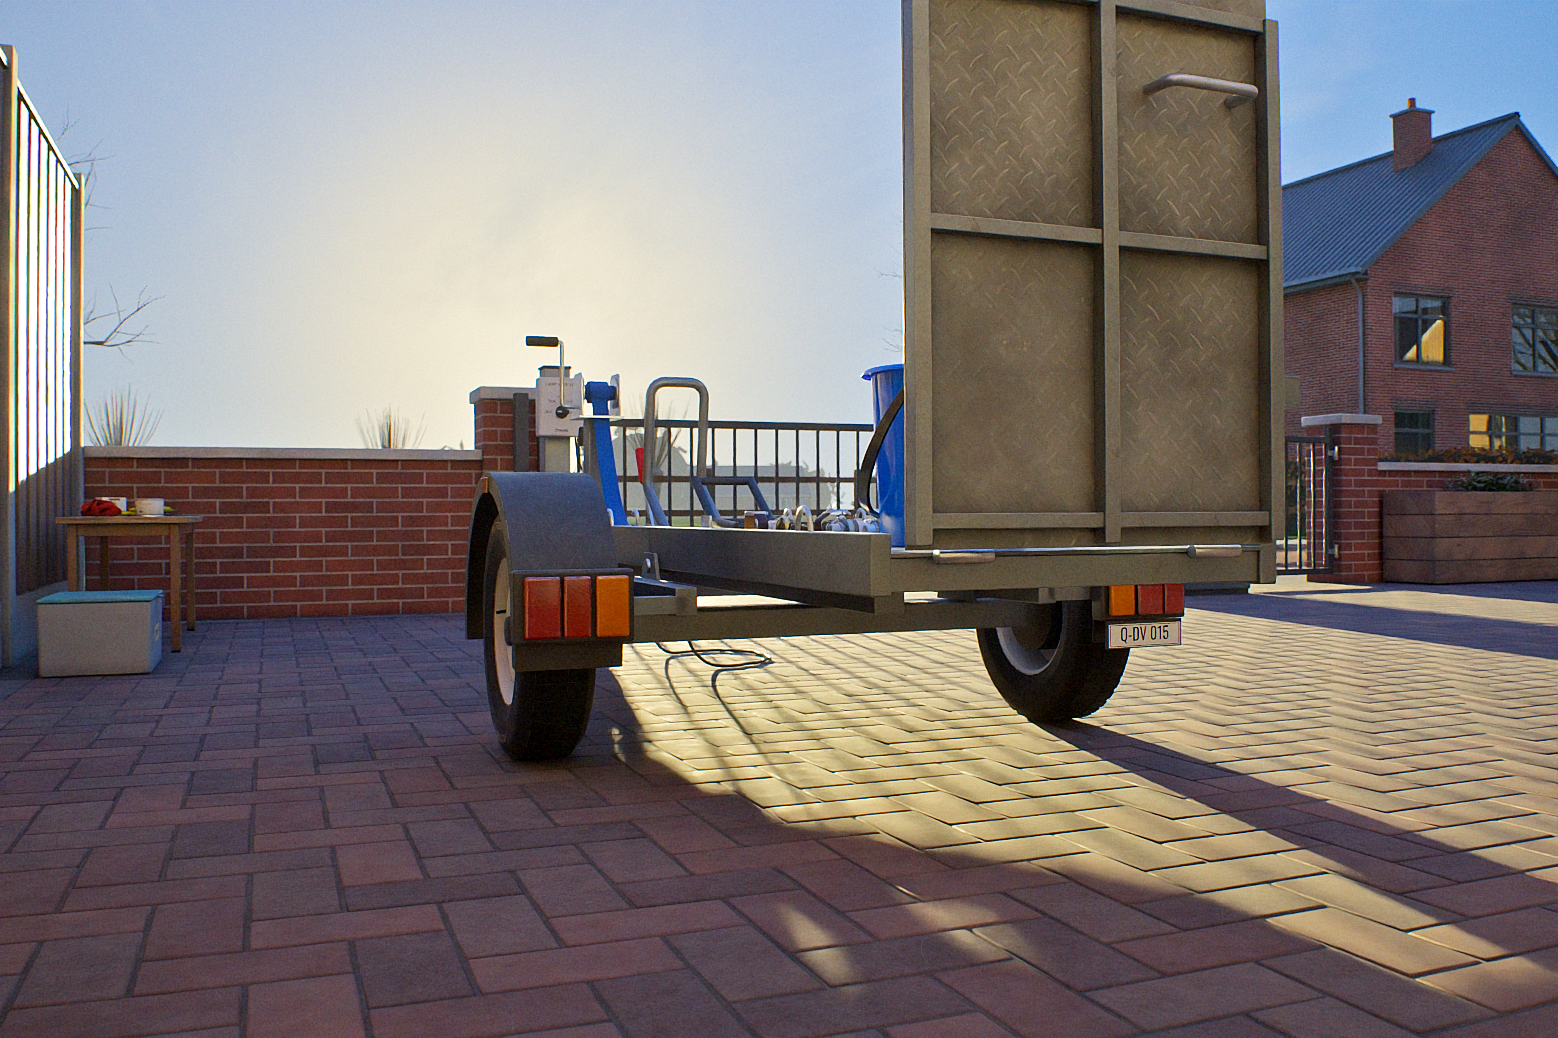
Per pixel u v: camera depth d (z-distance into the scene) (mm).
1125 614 2485
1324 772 2217
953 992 1222
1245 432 1799
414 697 3200
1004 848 1739
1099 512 1687
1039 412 1674
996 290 1650
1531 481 8526
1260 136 1797
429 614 5779
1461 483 7907
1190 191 1763
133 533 4184
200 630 5057
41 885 1553
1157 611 2511
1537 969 1241
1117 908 1469
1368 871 1600
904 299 1603
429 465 5885
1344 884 1547
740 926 1416
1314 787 2095
